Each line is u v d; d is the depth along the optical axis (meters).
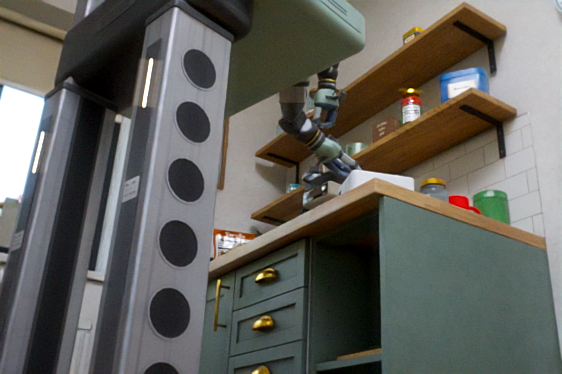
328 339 1.640
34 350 1.013
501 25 2.101
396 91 2.464
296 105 1.589
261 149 2.989
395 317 1.354
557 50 1.921
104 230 2.682
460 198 1.756
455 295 1.486
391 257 1.406
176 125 0.893
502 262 1.629
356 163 1.706
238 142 3.064
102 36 1.151
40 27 2.715
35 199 1.092
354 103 2.557
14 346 0.992
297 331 1.644
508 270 1.633
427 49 2.214
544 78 1.935
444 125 2.053
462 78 1.995
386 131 2.289
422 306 1.411
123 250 0.816
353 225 1.594
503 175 1.961
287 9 1.093
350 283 1.745
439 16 2.456
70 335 1.065
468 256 1.559
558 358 1.632
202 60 0.969
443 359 1.395
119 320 0.770
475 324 1.493
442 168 2.203
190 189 0.883
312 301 1.657
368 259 1.813
